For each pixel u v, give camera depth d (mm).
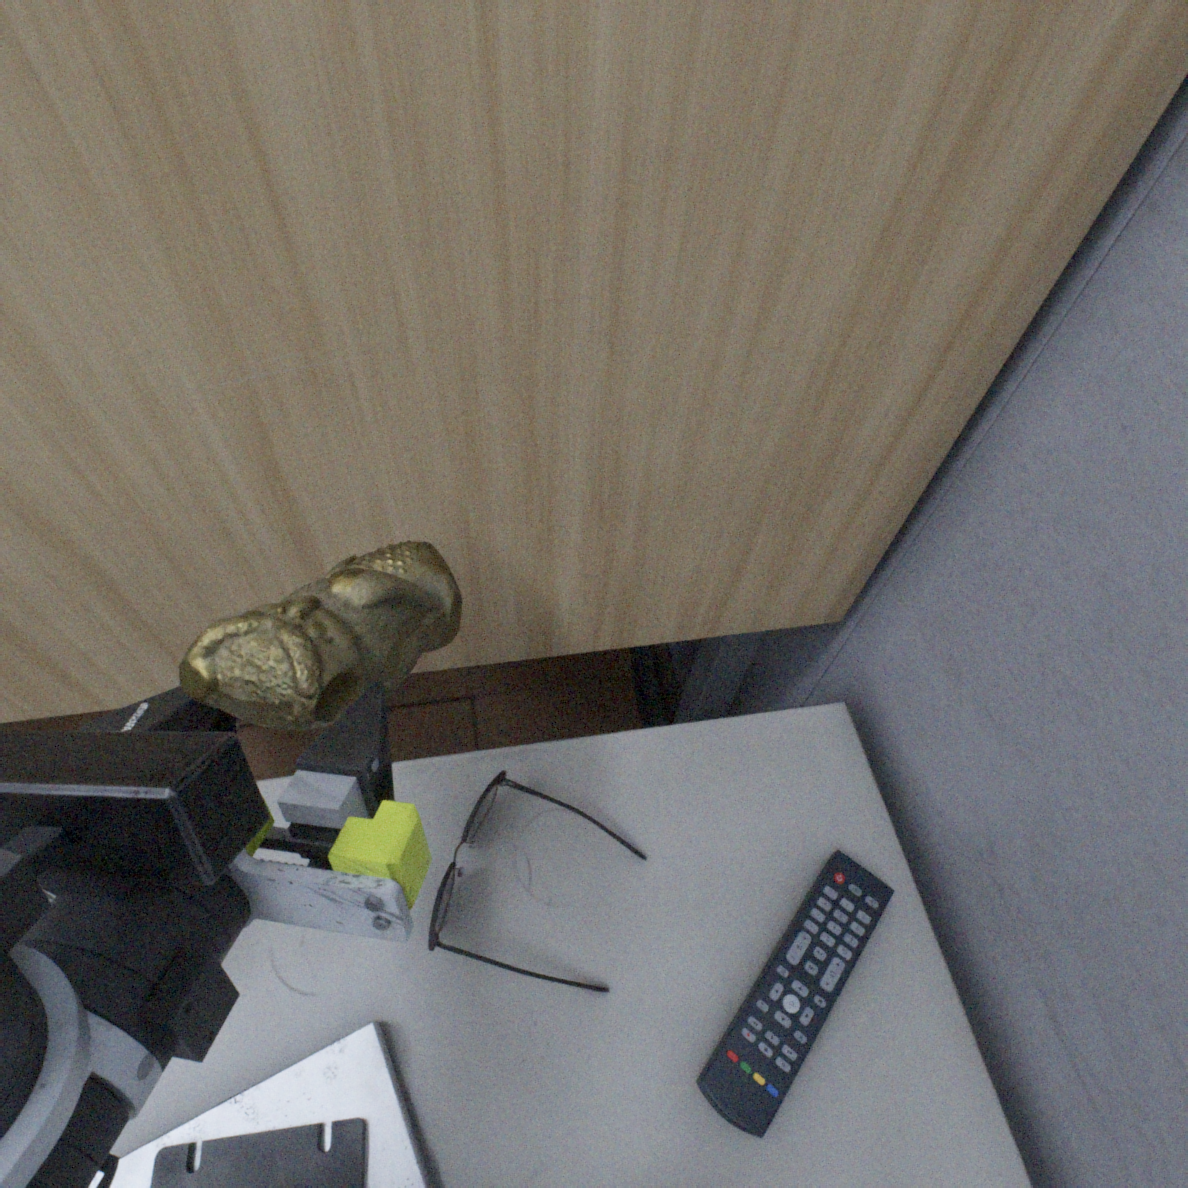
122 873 188
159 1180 452
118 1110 194
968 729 530
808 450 474
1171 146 334
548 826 608
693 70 280
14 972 157
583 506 485
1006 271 381
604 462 453
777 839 610
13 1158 150
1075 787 435
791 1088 515
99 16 240
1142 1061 409
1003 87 304
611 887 584
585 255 337
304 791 249
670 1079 515
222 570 481
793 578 604
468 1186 478
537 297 351
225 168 283
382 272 328
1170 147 335
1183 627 355
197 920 223
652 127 295
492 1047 521
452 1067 514
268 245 310
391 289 335
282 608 297
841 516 541
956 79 298
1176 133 332
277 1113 480
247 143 277
